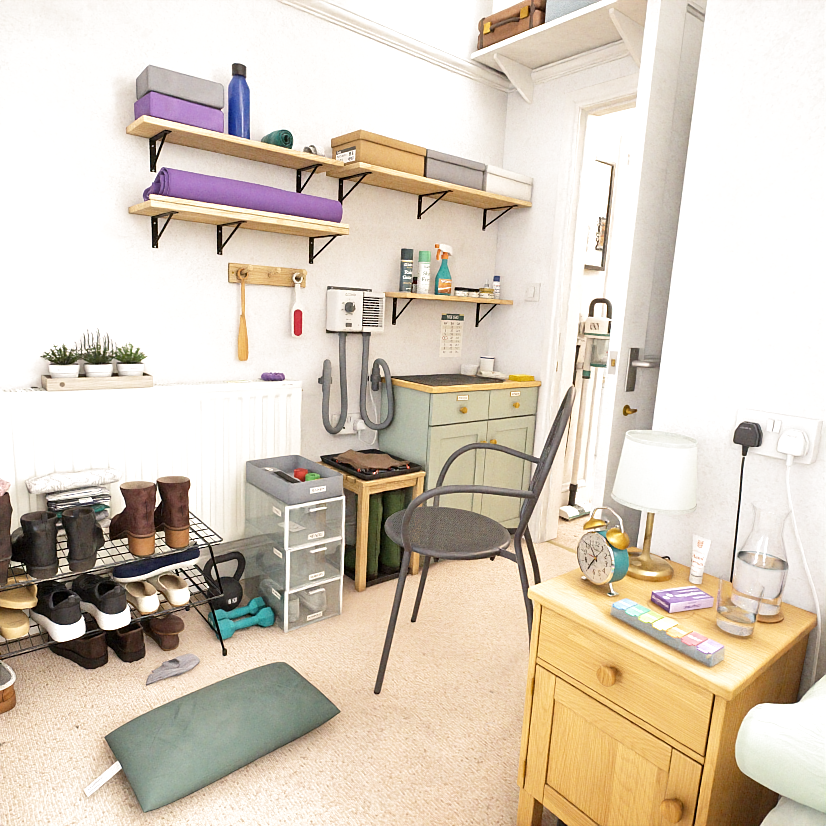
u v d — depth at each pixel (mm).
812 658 1187
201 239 2071
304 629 2047
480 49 2607
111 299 1924
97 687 1691
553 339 2757
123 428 1921
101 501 1795
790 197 1157
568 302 2734
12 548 1566
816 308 1137
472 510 2665
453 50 2616
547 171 2724
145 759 1331
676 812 966
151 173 1935
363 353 2527
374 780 1414
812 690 807
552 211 2719
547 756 1212
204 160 2032
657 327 1615
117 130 1853
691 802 978
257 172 2156
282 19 2118
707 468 1320
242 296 2164
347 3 2263
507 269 2951
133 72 1853
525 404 2773
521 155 2831
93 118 1807
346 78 2314
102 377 1840
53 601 1698
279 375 2230
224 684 1569
